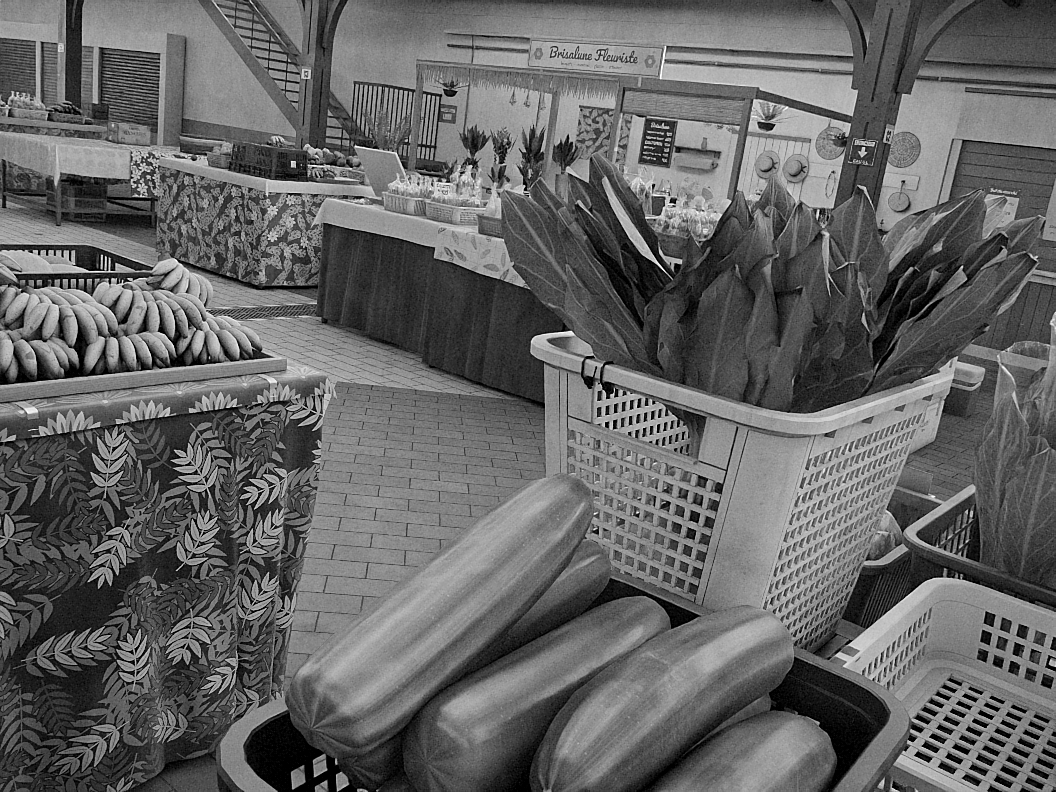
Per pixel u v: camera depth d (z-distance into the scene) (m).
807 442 0.606
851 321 0.618
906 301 0.671
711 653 0.426
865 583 0.945
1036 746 0.726
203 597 2.055
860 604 0.956
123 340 1.911
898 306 0.678
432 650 0.384
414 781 0.382
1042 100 8.888
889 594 1.033
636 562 0.682
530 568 0.436
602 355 0.718
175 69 21.043
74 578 1.821
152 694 2.022
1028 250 0.637
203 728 2.141
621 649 0.457
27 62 24.916
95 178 11.100
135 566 1.917
